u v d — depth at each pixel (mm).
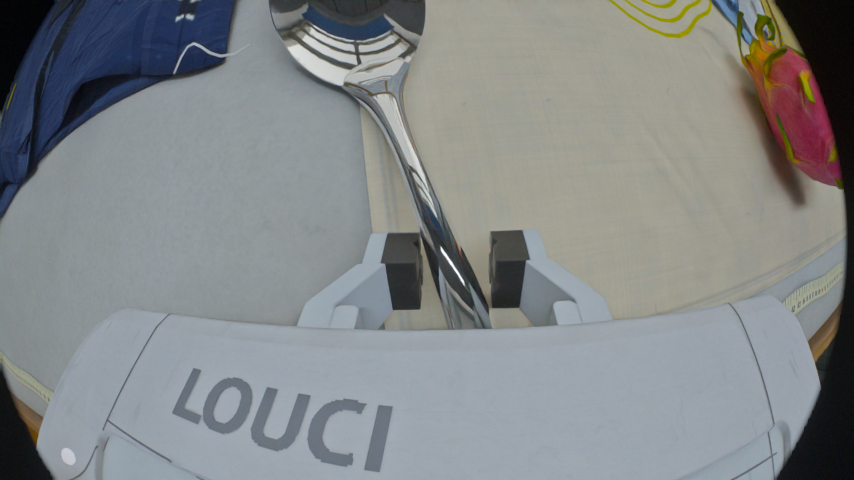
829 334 98
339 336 69
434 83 134
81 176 140
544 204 129
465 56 135
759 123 128
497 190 130
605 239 127
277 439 50
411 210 131
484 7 136
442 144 132
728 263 124
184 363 63
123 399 53
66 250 137
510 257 98
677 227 127
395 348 65
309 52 130
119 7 146
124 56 126
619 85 132
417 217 109
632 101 131
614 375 54
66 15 138
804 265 120
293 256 132
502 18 136
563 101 132
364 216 132
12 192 144
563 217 129
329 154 135
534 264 95
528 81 133
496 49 134
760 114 129
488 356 62
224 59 138
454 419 53
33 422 112
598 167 130
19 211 144
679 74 132
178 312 132
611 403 50
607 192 129
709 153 128
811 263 121
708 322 58
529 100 132
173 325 72
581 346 61
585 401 51
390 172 132
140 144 139
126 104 142
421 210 107
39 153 143
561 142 131
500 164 131
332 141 135
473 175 131
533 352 61
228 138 137
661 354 55
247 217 134
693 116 130
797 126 86
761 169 126
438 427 52
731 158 128
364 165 134
